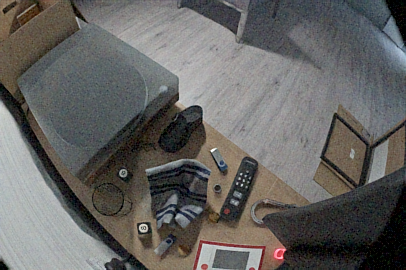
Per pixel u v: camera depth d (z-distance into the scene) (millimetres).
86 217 475
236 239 407
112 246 435
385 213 95
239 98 1234
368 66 1558
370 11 2152
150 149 513
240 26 1359
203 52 1418
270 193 462
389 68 1635
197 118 548
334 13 2070
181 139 499
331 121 1179
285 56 1459
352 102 1278
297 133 1128
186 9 1703
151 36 1492
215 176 484
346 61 1533
